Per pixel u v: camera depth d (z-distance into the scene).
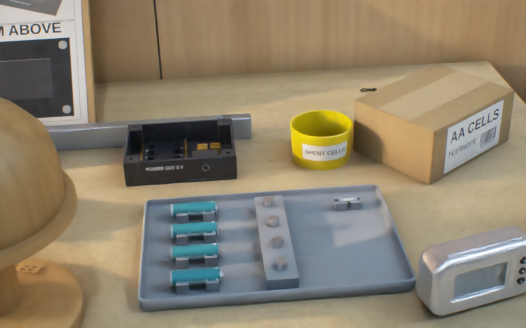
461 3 1.204
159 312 0.752
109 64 1.205
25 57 1.055
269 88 1.183
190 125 1.026
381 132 0.963
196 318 0.743
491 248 0.717
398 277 0.781
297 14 1.192
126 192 0.940
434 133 0.902
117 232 0.869
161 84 1.206
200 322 0.738
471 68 1.228
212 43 1.203
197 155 0.946
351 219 0.871
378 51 1.232
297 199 0.909
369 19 1.205
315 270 0.794
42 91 1.056
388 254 0.814
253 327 0.730
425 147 0.918
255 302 0.757
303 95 1.159
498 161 0.979
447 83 1.011
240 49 1.211
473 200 0.904
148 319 0.743
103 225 0.881
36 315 0.722
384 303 0.754
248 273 0.793
